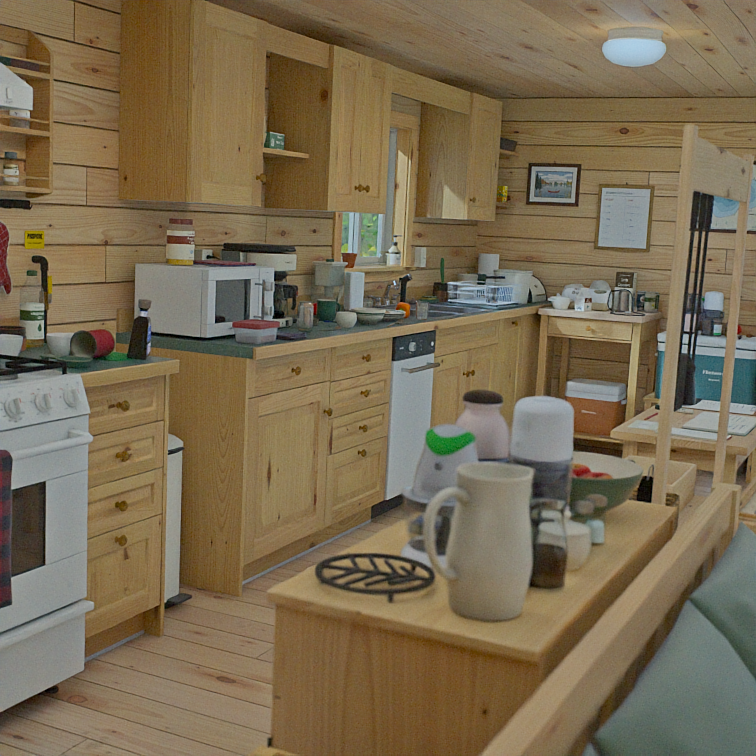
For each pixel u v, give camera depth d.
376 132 5.110
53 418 2.881
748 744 1.433
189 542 4.042
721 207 6.543
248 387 3.874
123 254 4.084
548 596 1.662
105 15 3.861
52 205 3.732
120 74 3.957
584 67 5.590
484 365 5.995
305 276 5.303
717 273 6.607
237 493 3.923
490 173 6.472
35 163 3.577
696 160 2.355
